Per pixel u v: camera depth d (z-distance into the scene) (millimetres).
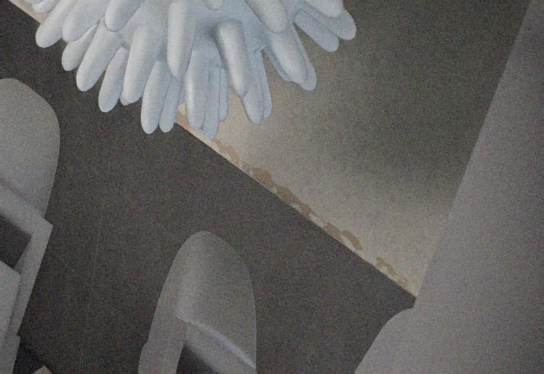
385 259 178
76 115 1498
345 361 1214
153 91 138
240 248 1301
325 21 134
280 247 1244
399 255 176
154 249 1445
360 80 171
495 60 151
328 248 1182
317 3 122
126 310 1546
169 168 1366
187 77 132
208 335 158
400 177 171
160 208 1407
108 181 1484
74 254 1614
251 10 126
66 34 122
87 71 133
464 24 153
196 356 156
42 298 1735
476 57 153
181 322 155
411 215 171
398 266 177
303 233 1206
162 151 1367
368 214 178
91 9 124
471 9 151
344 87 174
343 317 1195
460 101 157
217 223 1322
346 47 171
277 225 1236
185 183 1349
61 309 1696
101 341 1628
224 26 126
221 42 126
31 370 1765
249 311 169
